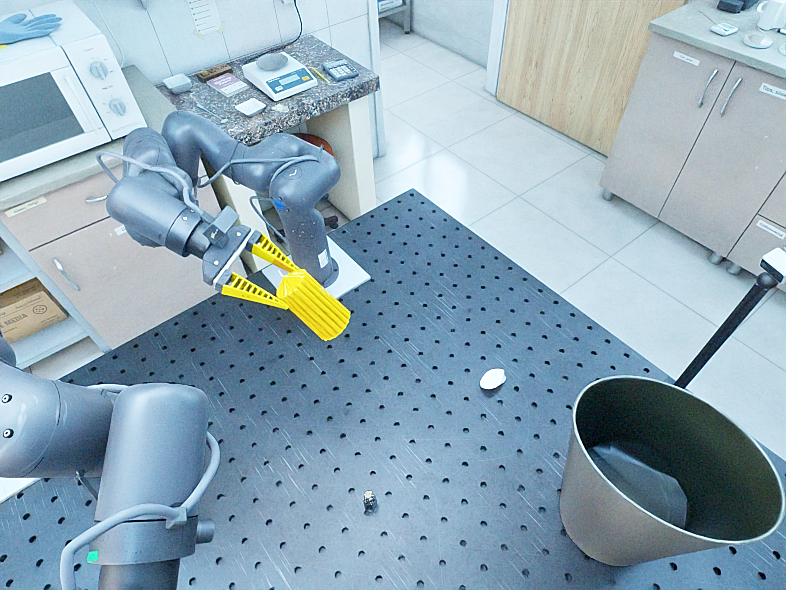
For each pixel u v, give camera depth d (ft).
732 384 6.297
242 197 6.411
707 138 6.648
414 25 13.191
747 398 6.167
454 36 12.225
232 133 5.633
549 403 3.385
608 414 2.624
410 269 4.228
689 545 2.059
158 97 5.558
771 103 5.864
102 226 5.290
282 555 2.832
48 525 2.980
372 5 7.611
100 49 4.415
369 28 7.863
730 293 7.242
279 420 3.370
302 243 3.704
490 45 10.484
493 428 3.282
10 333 6.338
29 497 3.092
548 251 7.912
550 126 10.128
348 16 7.523
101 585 1.173
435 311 3.928
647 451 2.725
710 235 7.300
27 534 2.951
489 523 2.905
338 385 3.529
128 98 4.797
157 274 6.088
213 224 2.277
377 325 3.858
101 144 4.983
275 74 6.121
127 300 6.046
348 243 4.457
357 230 4.564
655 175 7.528
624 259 7.745
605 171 8.216
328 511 3.016
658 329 6.876
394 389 3.493
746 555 2.754
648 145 7.376
